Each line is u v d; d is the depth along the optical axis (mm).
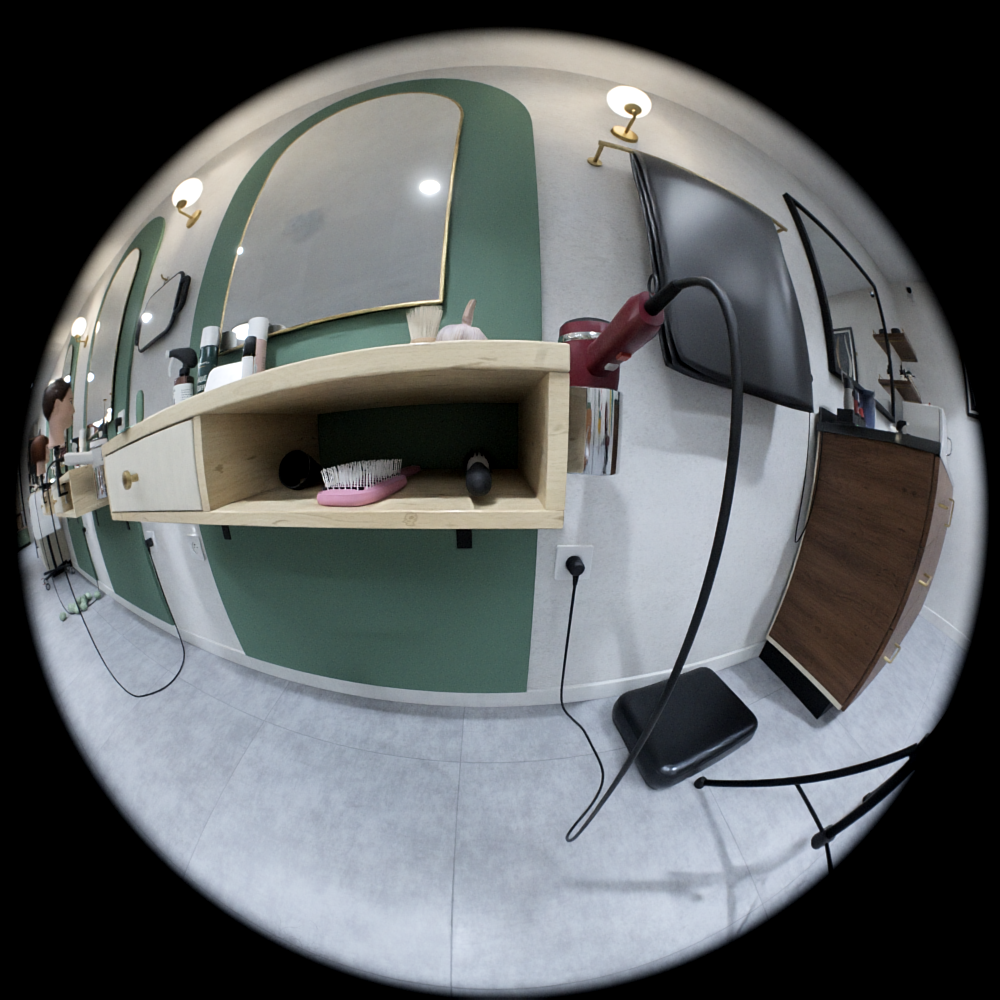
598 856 287
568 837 325
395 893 191
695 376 444
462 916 161
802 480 591
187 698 458
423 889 214
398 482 334
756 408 534
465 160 334
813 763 271
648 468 571
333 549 577
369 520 257
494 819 399
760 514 613
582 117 269
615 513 596
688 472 576
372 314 450
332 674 683
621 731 582
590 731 633
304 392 247
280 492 346
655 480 579
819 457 541
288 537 566
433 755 562
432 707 720
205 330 347
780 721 468
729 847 195
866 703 302
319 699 673
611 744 581
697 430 550
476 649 657
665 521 606
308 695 676
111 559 566
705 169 305
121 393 384
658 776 407
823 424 501
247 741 438
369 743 566
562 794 456
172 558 594
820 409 506
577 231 423
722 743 421
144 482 224
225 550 570
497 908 184
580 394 331
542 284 463
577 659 704
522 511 260
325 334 453
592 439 341
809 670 495
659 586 653
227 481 276
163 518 244
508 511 259
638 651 710
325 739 543
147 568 582
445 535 576
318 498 267
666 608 673
